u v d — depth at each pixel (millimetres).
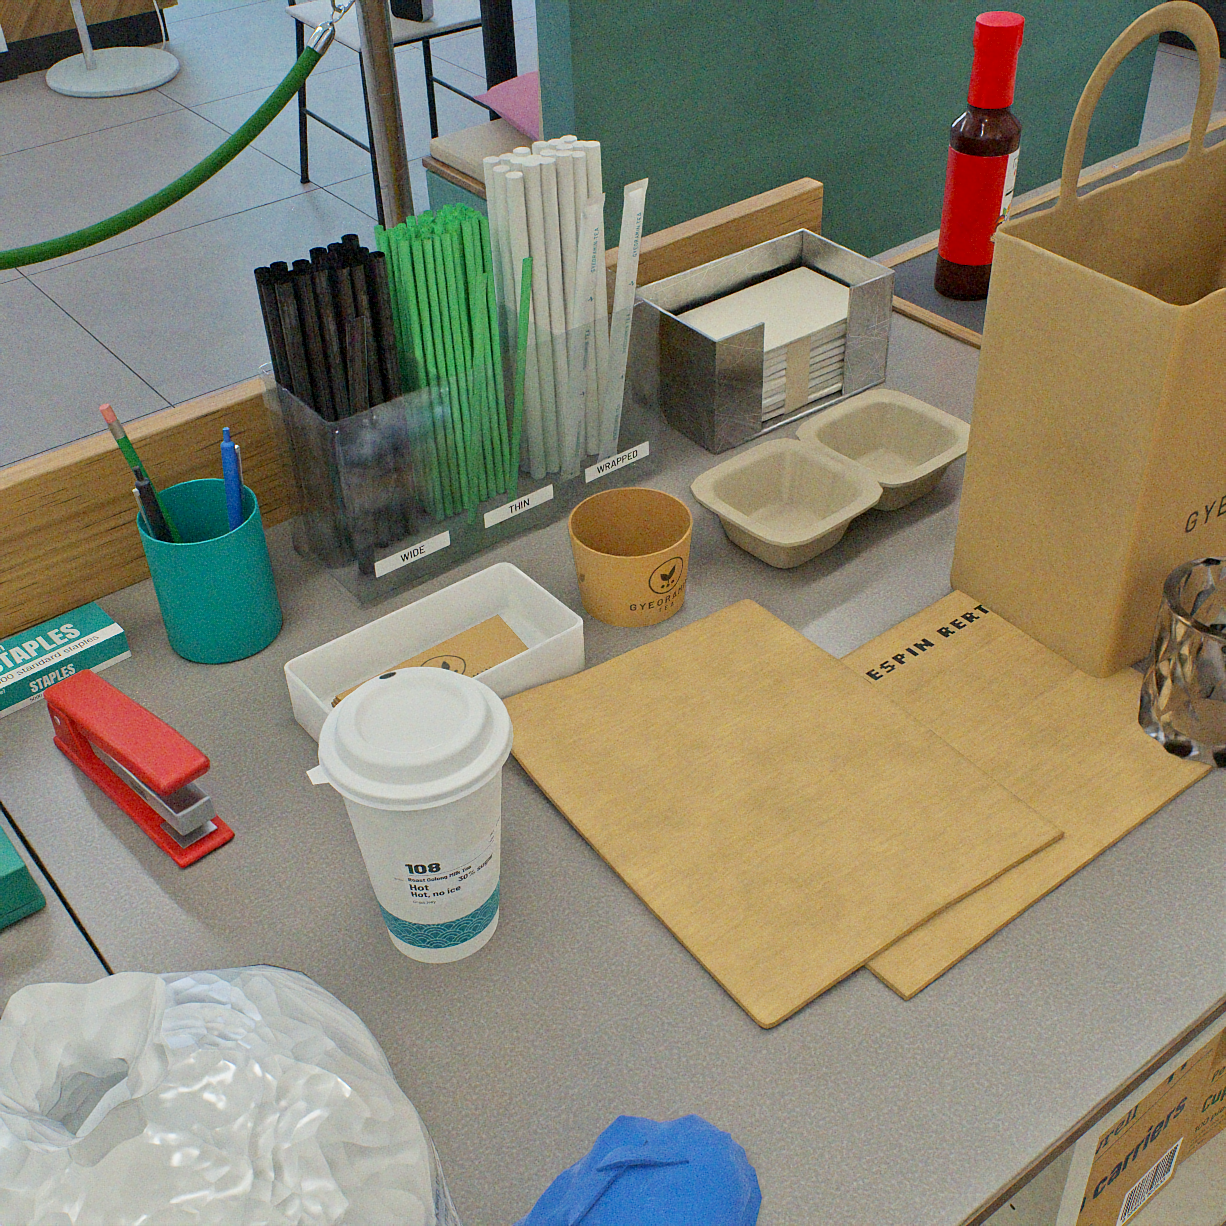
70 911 848
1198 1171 1555
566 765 901
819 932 794
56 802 905
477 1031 764
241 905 836
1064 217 914
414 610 975
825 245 1258
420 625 985
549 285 1080
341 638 948
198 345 3316
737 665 972
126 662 1008
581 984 785
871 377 1252
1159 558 918
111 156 4217
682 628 1007
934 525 1099
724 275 1245
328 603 1051
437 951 791
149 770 829
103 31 4873
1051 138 3378
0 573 1008
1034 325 884
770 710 933
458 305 1040
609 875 843
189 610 975
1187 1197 1533
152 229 3817
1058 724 921
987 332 916
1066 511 919
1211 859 838
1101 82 873
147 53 4822
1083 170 1600
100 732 866
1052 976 779
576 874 844
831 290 1247
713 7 2611
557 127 2589
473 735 717
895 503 1107
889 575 1053
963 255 1342
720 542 1092
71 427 3054
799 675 959
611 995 778
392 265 1018
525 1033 762
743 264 1252
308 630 1028
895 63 2956
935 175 3190
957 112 3139
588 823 866
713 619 1014
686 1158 667
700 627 1007
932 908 802
